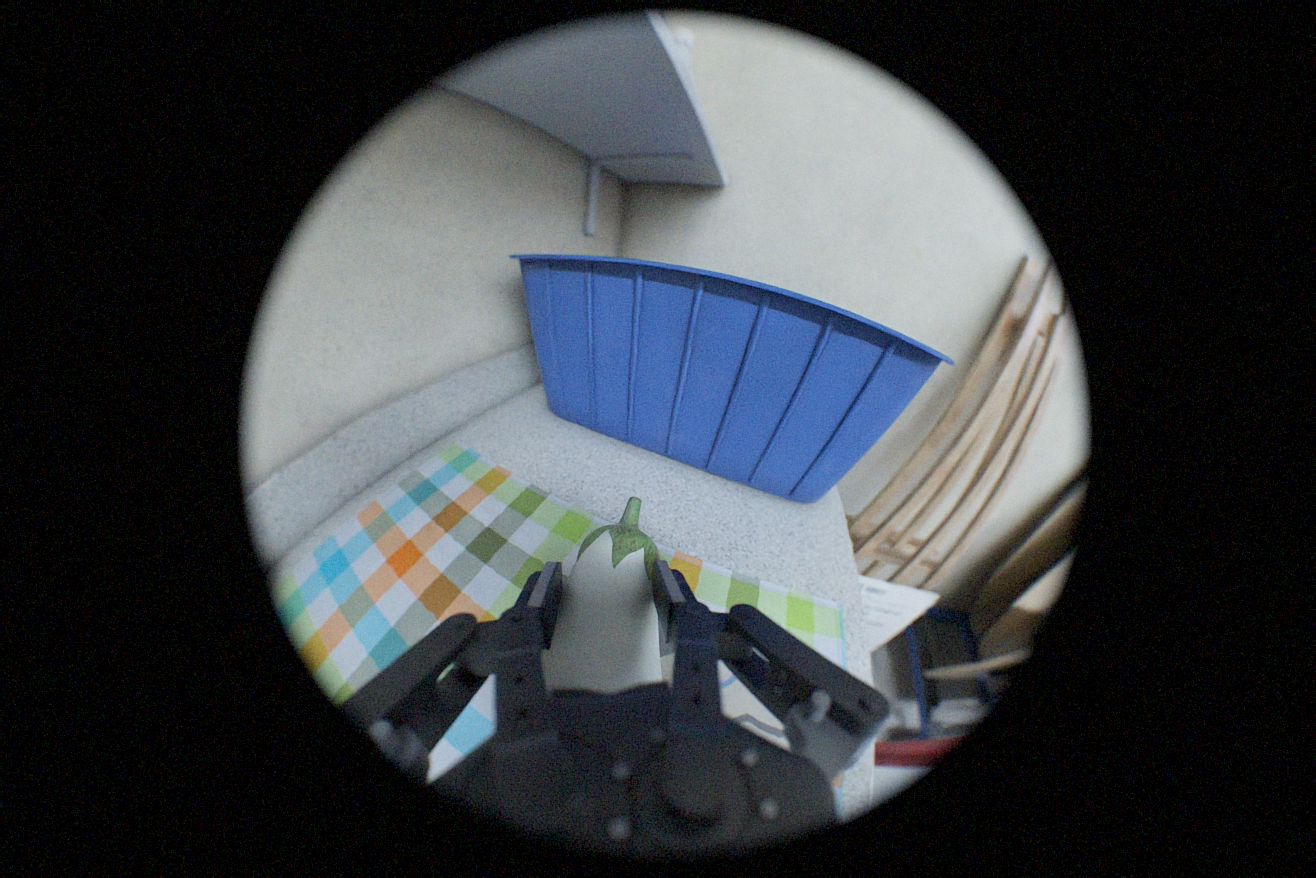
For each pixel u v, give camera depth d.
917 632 0.680
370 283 0.155
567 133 0.246
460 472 0.257
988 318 0.322
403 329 0.212
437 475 0.244
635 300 0.223
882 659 0.734
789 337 0.197
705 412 0.277
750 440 0.277
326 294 0.117
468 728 0.086
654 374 0.271
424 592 0.146
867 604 0.559
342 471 0.168
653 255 0.557
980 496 0.518
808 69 0.202
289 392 0.108
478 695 0.105
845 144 0.280
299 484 0.122
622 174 0.419
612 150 0.308
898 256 0.363
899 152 0.242
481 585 0.168
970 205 0.227
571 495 0.268
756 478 0.307
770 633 0.065
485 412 0.363
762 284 0.171
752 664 0.070
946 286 0.343
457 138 0.148
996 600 0.546
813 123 0.277
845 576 0.225
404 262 0.180
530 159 0.247
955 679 0.567
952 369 0.420
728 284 0.189
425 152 0.130
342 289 0.130
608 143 0.283
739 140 0.348
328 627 0.087
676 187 0.448
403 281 0.189
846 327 0.172
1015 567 0.458
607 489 0.284
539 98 0.155
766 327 0.200
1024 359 0.269
